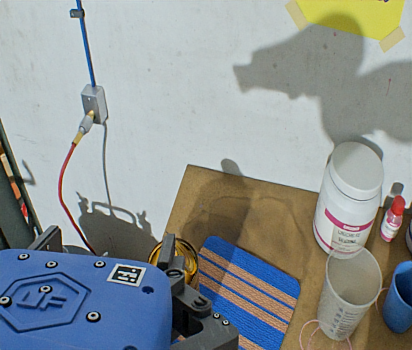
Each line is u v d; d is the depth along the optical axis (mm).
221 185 737
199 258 633
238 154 728
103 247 1081
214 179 748
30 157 944
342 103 596
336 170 557
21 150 940
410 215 667
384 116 582
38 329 117
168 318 147
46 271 152
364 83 562
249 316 564
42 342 110
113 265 163
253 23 567
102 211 976
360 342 526
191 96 683
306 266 617
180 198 721
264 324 555
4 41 737
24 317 122
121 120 769
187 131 733
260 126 675
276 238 656
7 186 1013
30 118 855
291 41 565
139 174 847
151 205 897
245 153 721
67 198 995
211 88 660
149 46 647
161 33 626
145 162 819
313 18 530
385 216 620
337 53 550
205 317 172
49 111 820
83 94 717
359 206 547
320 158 673
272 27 561
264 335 544
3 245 1026
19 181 1030
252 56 601
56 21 671
